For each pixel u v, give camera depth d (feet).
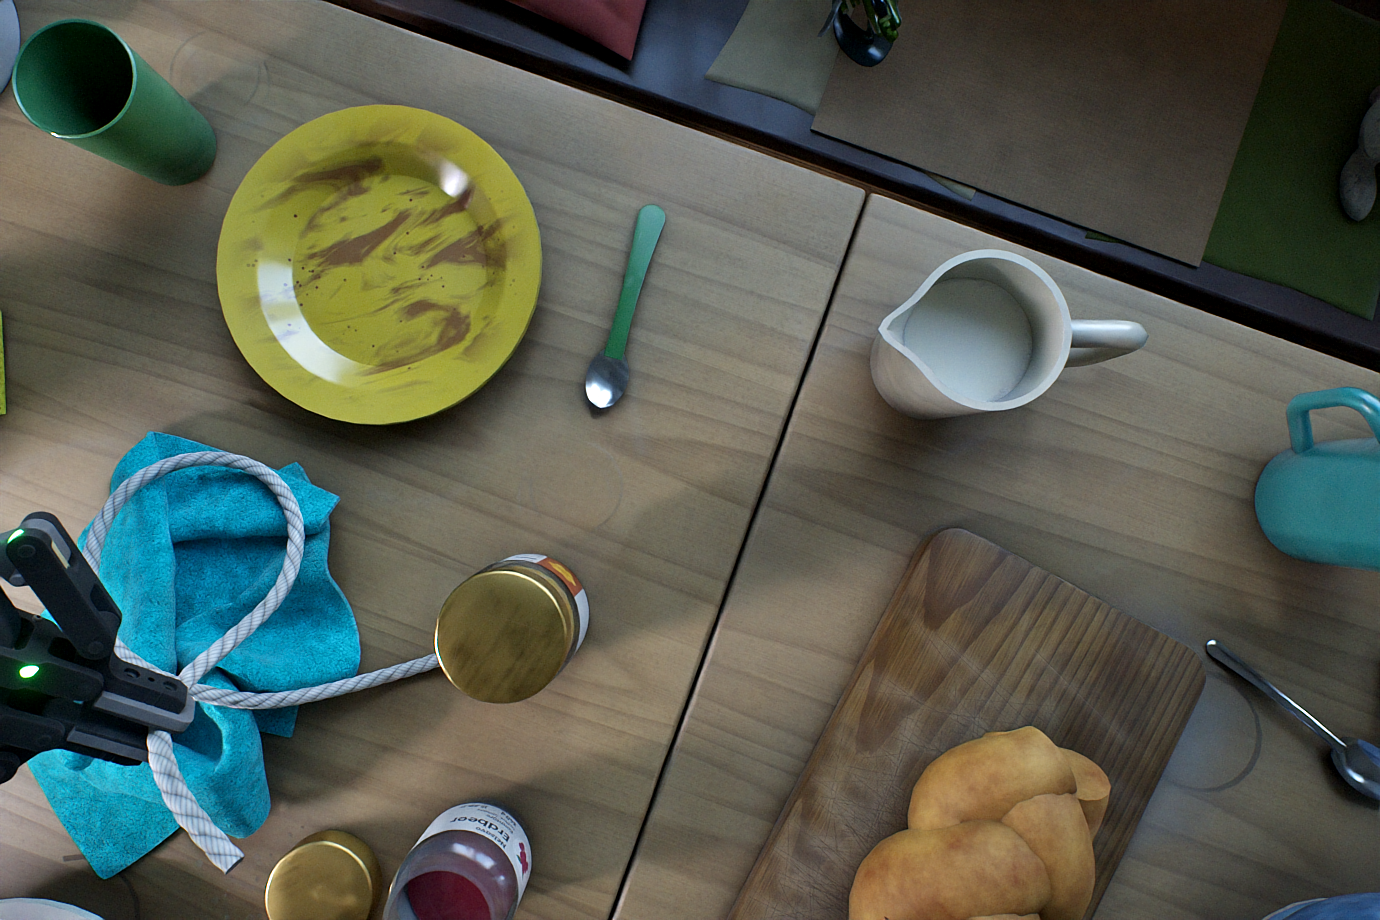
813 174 1.662
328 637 1.596
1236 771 1.602
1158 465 1.632
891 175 2.647
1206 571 1.621
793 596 1.620
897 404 1.578
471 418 1.638
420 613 1.619
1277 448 1.633
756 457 1.634
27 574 0.974
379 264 1.638
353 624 1.606
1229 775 1.602
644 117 1.668
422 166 1.630
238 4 1.680
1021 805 1.342
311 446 1.636
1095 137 2.637
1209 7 2.657
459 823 1.463
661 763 1.607
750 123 2.655
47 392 1.642
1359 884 1.592
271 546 1.613
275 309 1.606
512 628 1.324
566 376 1.642
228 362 1.644
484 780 1.603
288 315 1.618
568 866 1.595
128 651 1.401
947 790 1.408
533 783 1.603
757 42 2.665
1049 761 1.348
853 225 1.660
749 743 1.606
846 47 2.642
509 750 1.606
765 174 1.662
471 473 1.633
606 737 1.607
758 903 1.534
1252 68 2.647
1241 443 1.634
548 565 1.480
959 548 1.566
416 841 1.598
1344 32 2.665
